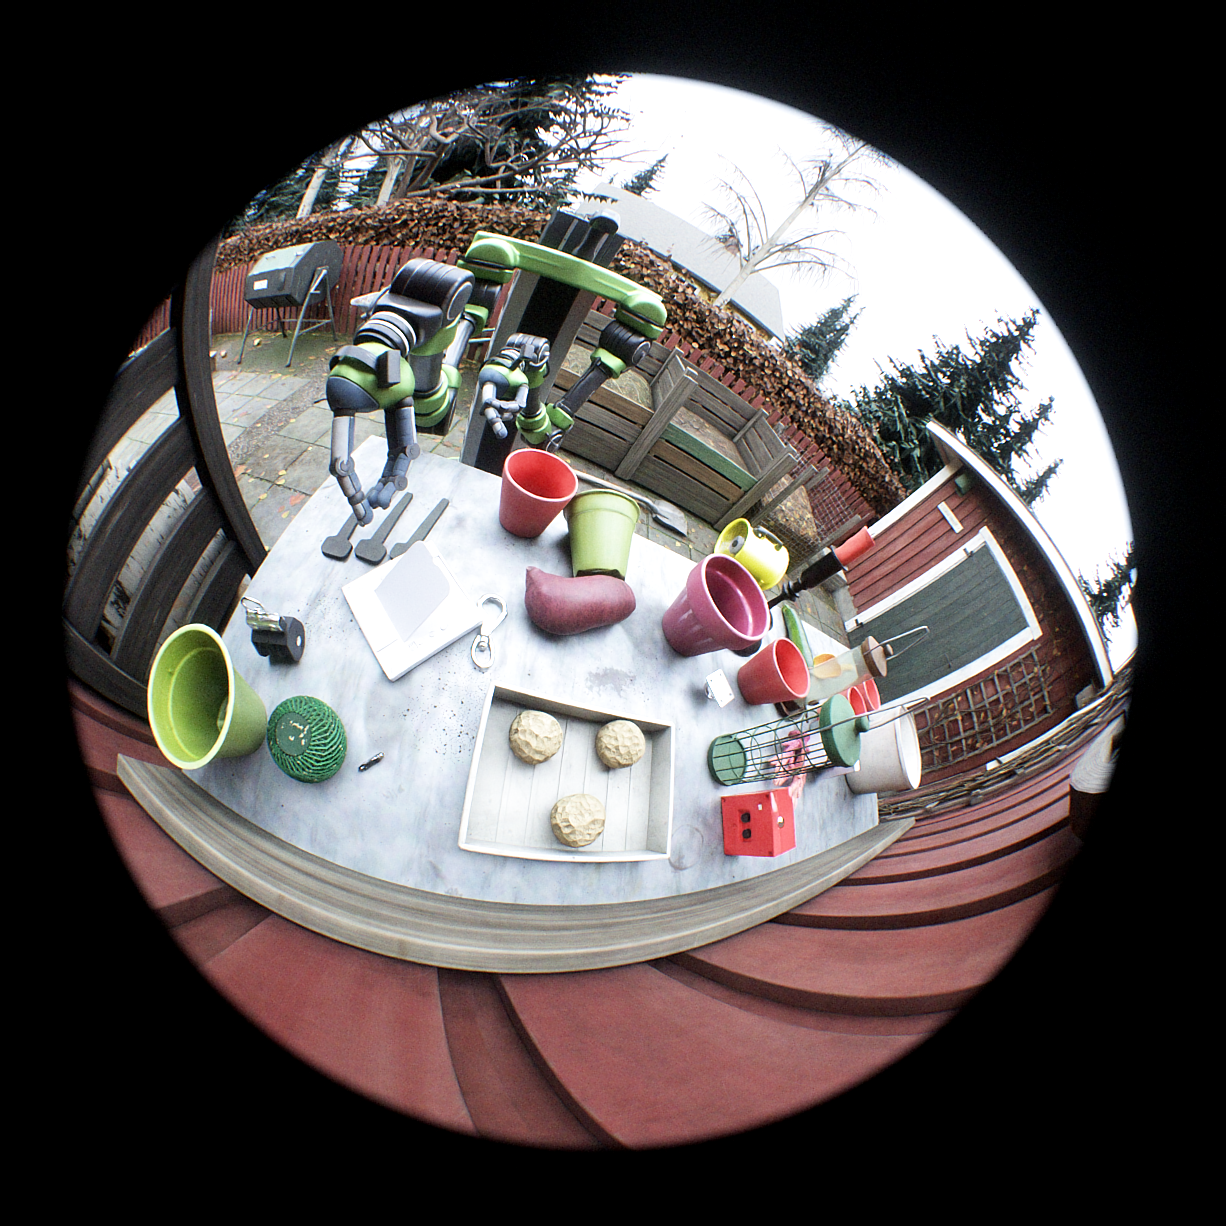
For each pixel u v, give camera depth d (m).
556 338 0.778
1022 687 0.973
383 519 0.369
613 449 2.033
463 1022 0.068
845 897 0.220
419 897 0.184
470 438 1.041
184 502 0.223
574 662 0.407
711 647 0.441
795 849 0.412
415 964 0.103
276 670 0.227
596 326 1.864
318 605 0.281
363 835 0.206
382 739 0.262
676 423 2.023
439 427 0.499
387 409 0.235
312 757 0.173
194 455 0.168
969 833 0.203
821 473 2.616
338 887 0.134
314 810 0.191
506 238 0.399
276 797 0.173
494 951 0.130
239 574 0.381
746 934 0.198
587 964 0.145
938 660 1.916
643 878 0.303
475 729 0.313
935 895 0.110
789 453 1.865
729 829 0.367
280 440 1.080
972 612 1.640
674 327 2.257
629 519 0.444
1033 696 0.837
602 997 0.110
